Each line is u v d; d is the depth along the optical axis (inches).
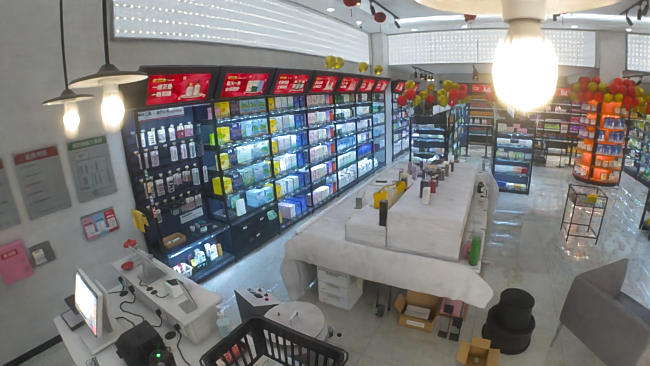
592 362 63.10
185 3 113.15
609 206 168.41
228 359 43.75
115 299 57.32
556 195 199.44
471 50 254.11
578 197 129.52
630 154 236.83
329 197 214.28
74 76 79.77
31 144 70.24
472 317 93.63
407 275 84.11
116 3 86.92
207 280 124.57
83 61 81.53
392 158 334.71
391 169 182.26
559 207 177.14
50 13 67.66
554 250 127.16
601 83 185.85
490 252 134.23
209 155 138.20
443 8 11.84
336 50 233.02
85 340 42.78
